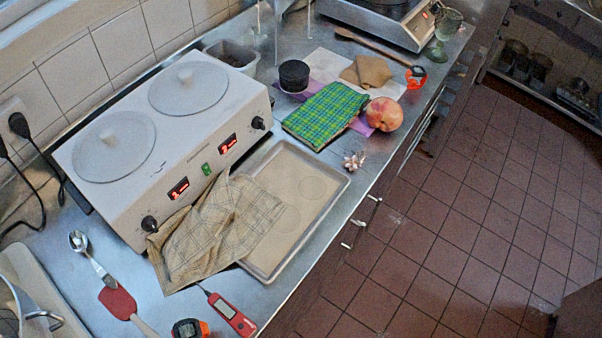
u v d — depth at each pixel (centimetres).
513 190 184.7
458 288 149.3
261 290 61.5
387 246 162.6
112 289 58.6
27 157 68.1
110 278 58.8
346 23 119.3
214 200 68.0
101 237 65.8
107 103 79.8
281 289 61.8
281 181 76.4
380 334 136.4
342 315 141.6
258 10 104.2
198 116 69.7
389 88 97.4
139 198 57.7
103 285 59.5
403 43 107.8
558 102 209.5
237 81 76.8
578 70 227.0
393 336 135.8
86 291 58.3
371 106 82.7
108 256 63.3
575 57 222.6
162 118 69.1
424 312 142.4
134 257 63.8
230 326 57.0
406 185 185.1
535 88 217.0
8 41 52.3
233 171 77.9
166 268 62.1
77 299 57.0
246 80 77.1
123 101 72.1
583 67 222.4
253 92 74.7
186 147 64.6
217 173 73.8
